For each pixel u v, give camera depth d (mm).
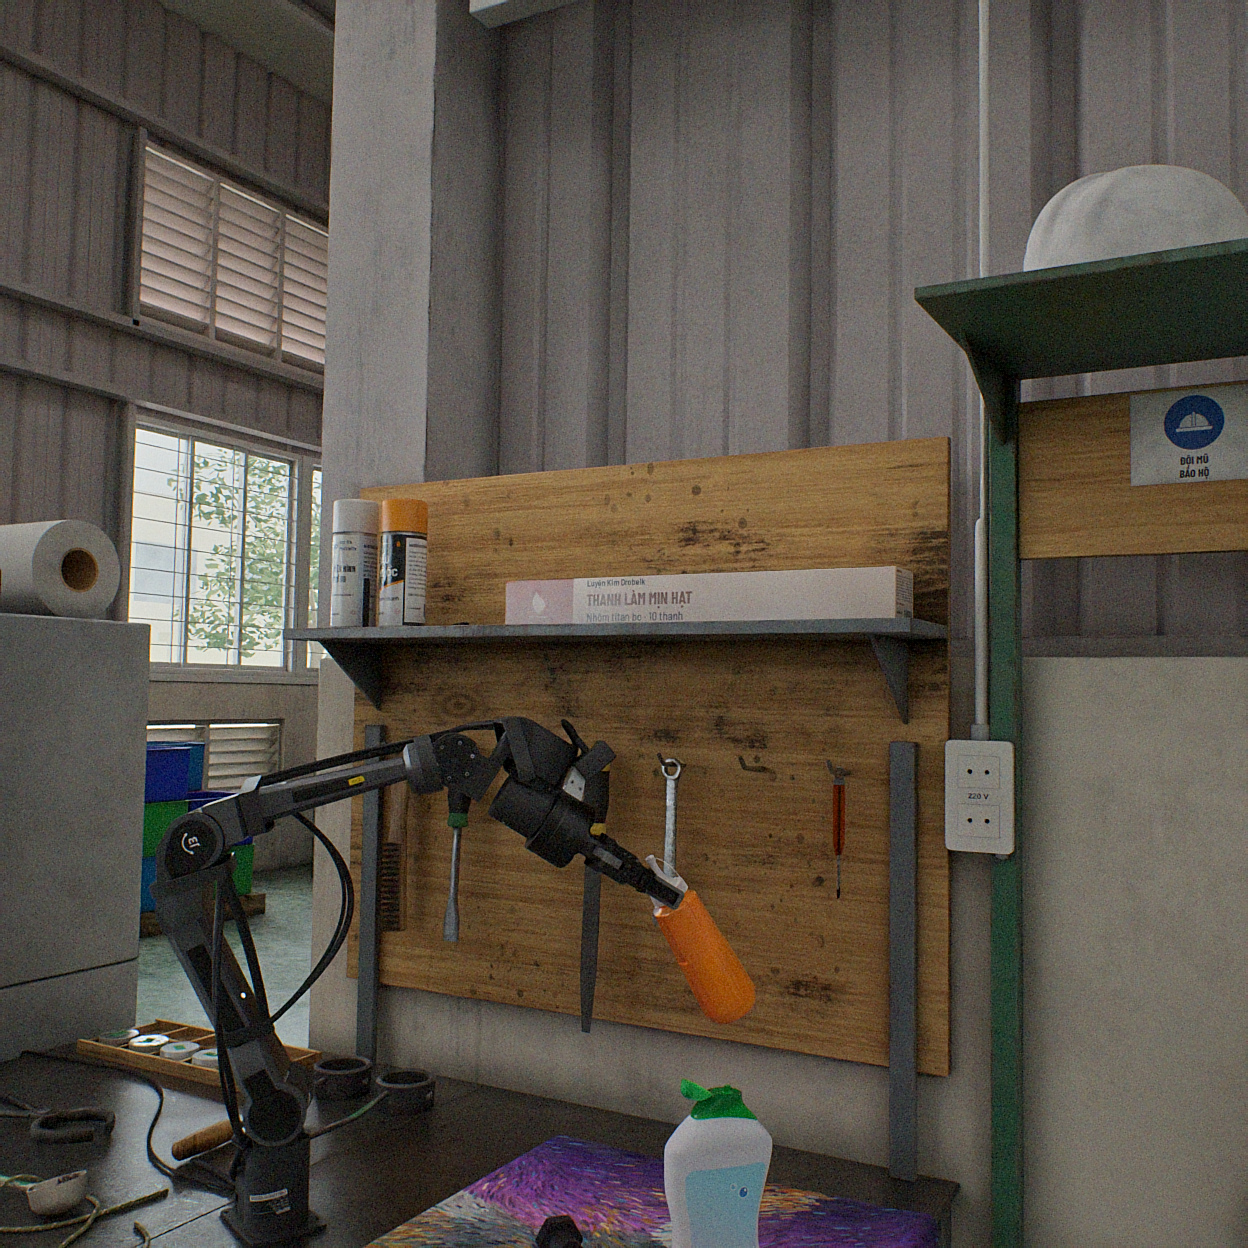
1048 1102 1363
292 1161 1244
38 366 7706
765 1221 1287
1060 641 1515
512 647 1728
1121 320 1193
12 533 2054
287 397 9839
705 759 1572
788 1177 1408
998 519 1396
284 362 9724
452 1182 1378
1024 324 1210
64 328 8041
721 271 1807
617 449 1911
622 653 1641
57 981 1945
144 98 8627
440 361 1879
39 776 1922
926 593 1446
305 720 9687
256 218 9407
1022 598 1569
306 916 7456
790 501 1536
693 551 1598
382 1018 1824
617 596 1525
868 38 1717
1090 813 1359
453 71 1919
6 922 1870
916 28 1683
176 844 1232
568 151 1953
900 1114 1410
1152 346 1278
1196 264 1038
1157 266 1044
